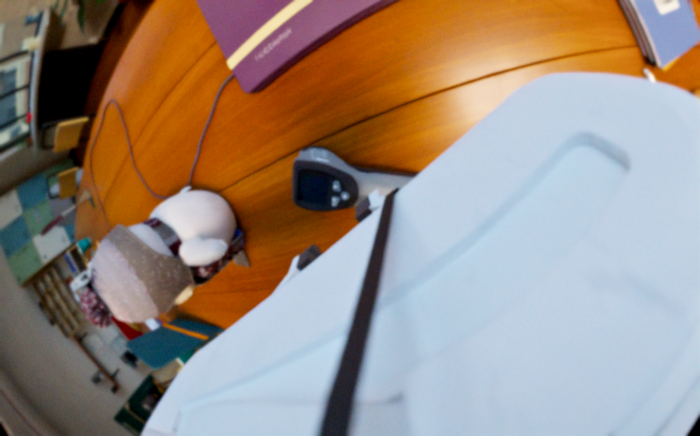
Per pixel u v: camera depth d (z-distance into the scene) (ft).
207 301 1.761
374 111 0.795
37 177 4.732
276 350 0.166
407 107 0.757
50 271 5.484
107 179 1.614
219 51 0.833
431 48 0.648
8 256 2.733
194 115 1.008
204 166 1.122
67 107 4.098
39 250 4.543
